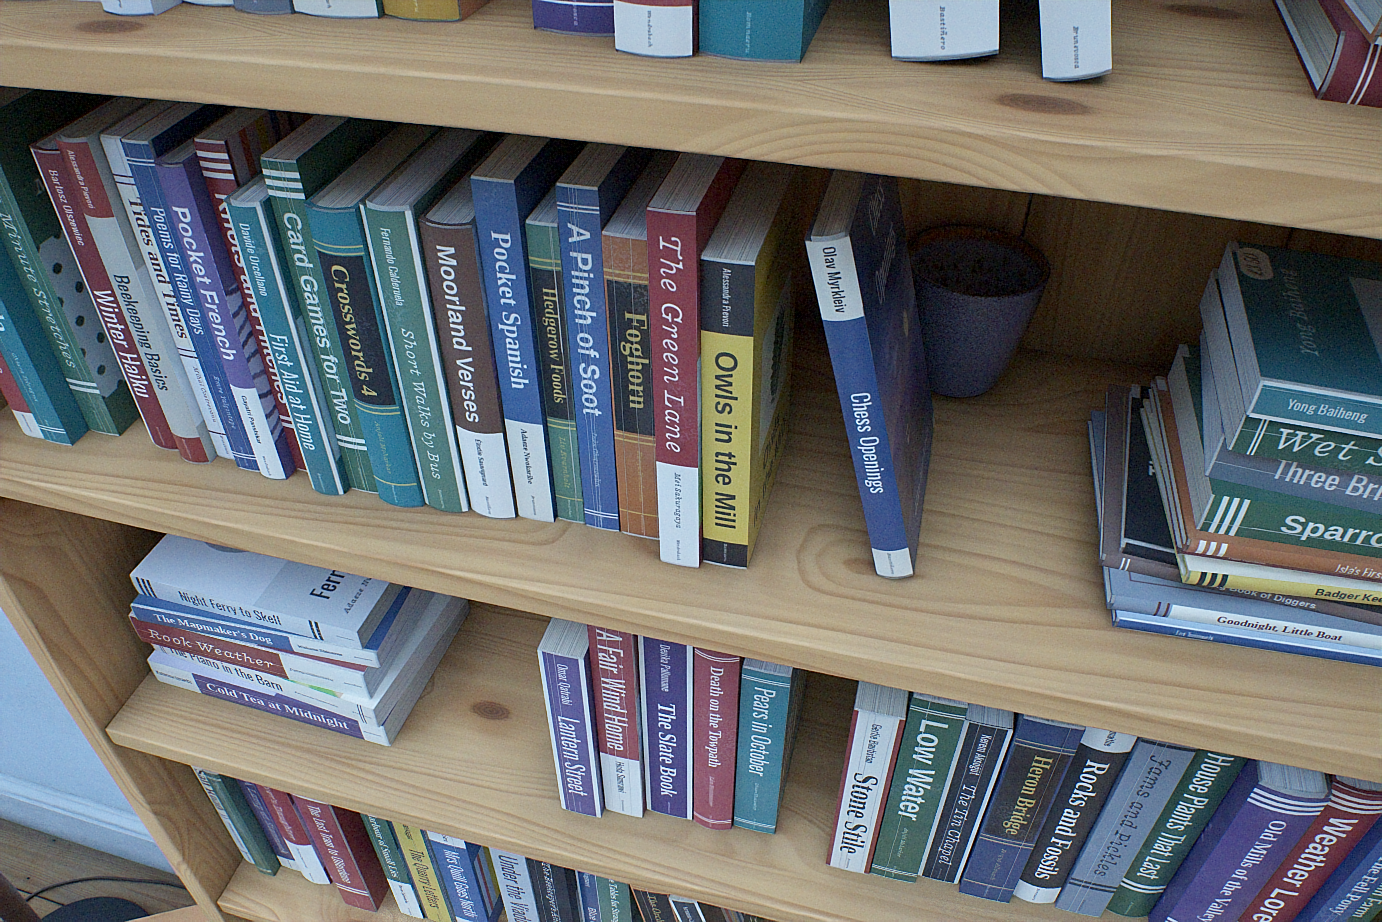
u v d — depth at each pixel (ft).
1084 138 1.031
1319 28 1.182
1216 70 1.182
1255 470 1.484
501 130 1.190
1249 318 1.457
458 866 2.815
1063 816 1.982
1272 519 1.493
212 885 3.113
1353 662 1.584
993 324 1.914
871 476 1.595
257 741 2.519
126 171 1.579
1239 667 1.586
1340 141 1.035
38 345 1.875
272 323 1.644
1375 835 1.751
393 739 2.524
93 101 1.808
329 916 3.113
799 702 2.411
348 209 1.479
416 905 3.051
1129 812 1.919
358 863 2.947
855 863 2.239
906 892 2.229
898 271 1.704
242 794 2.962
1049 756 1.851
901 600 1.696
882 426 1.536
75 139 1.537
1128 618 1.630
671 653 1.981
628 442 1.672
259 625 2.398
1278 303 1.488
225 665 2.529
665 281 1.400
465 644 2.753
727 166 1.462
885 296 1.582
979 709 1.894
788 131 1.102
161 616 2.440
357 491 1.898
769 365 1.634
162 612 2.430
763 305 1.486
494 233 1.472
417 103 1.195
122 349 1.835
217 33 1.284
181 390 1.844
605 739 2.192
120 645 2.558
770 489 1.884
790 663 1.666
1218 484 1.508
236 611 2.391
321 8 1.312
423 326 1.593
